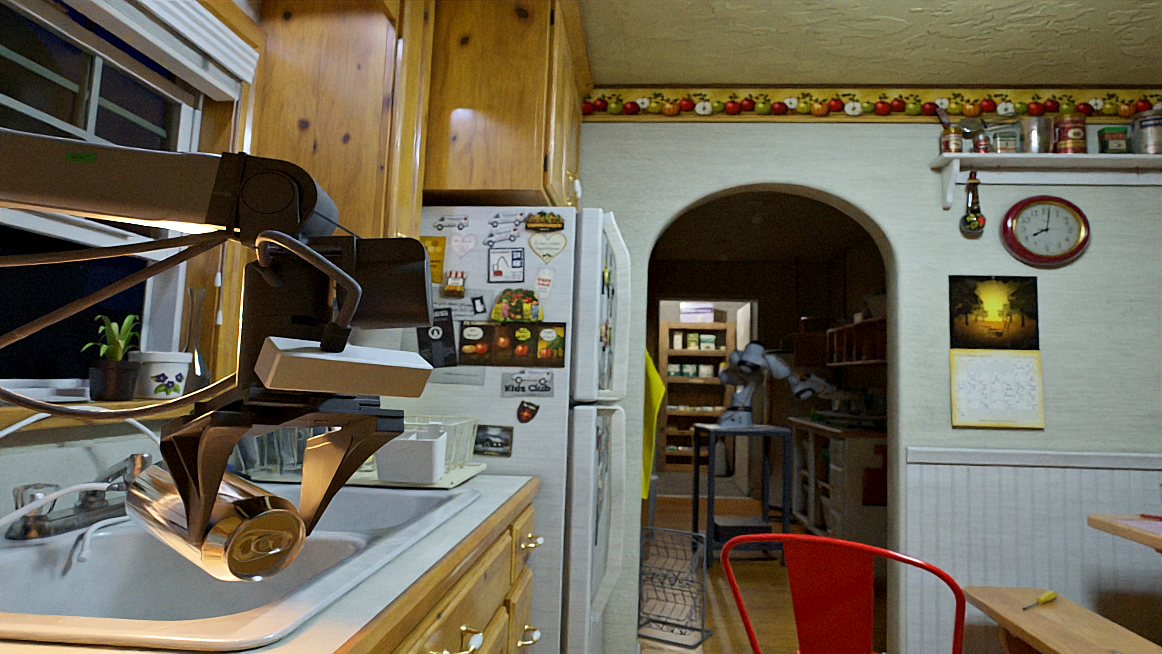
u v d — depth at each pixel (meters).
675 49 2.359
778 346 6.417
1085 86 2.533
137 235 1.374
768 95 2.622
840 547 1.361
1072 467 2.409
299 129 1.605
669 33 2.249
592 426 1.760
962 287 2.500
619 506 1.791
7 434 1.011
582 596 1.719
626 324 1.837
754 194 4.180
